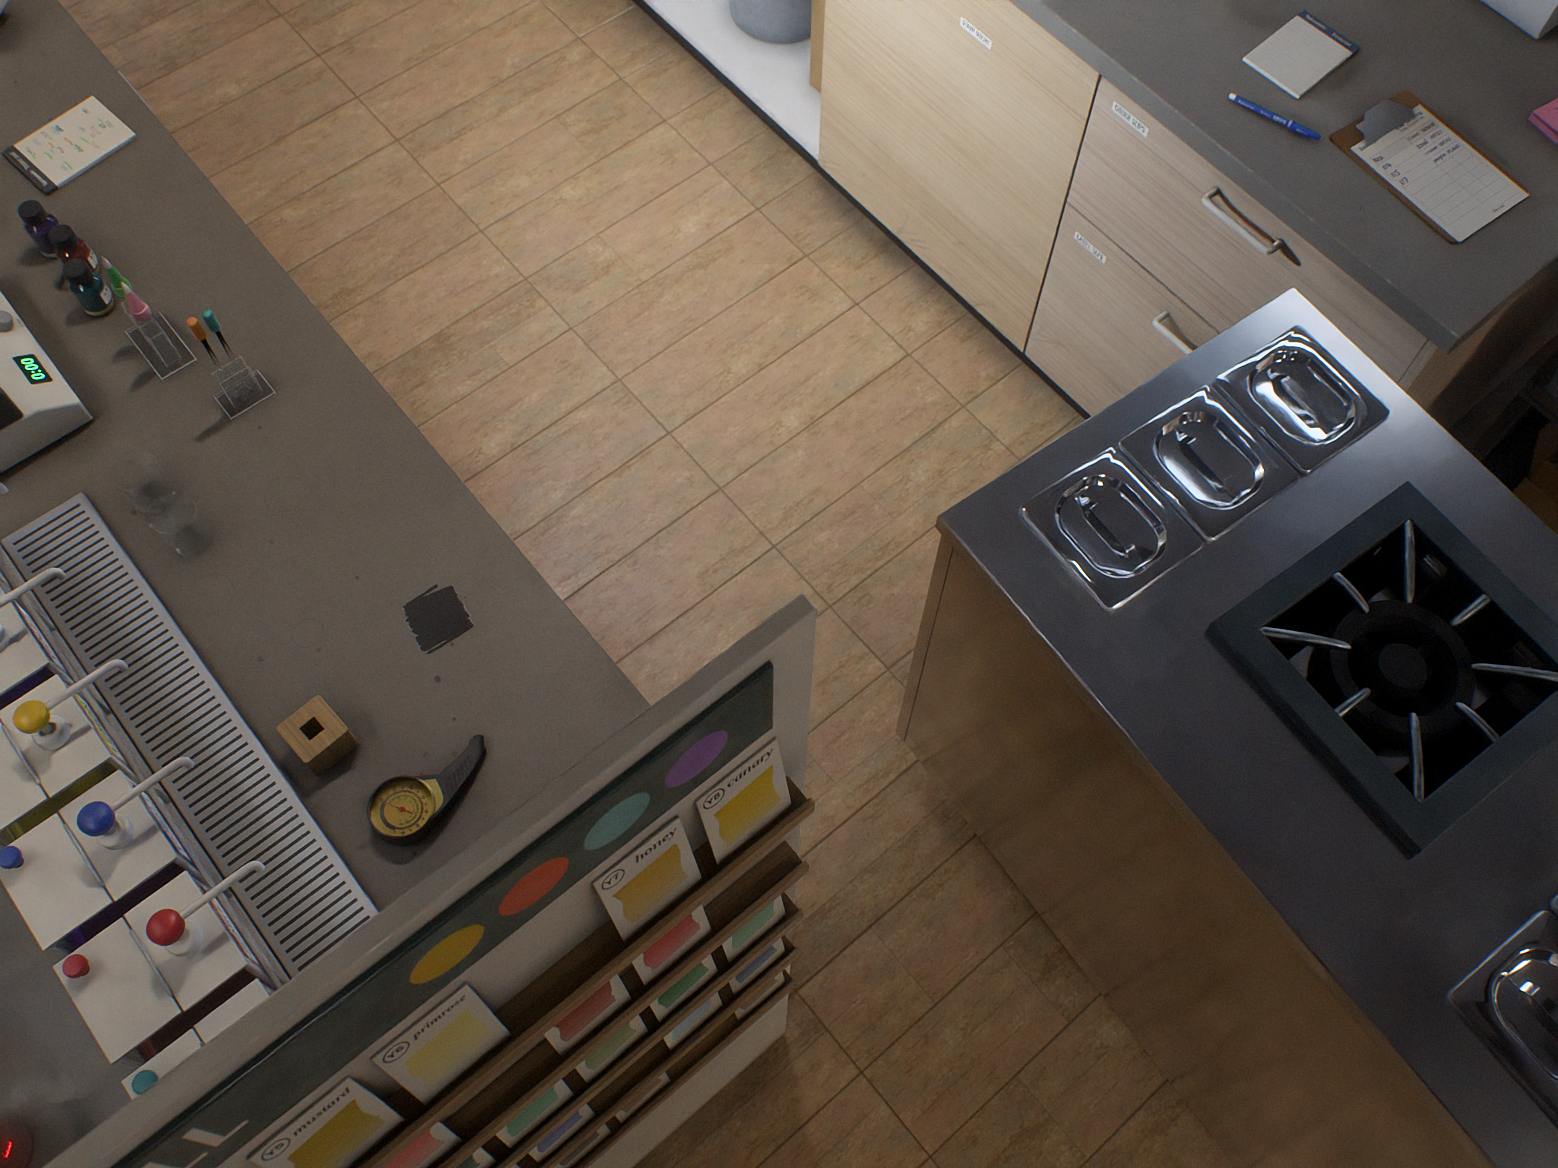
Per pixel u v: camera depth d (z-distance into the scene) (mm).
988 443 2849
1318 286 2055
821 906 2420
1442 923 1530
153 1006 1316
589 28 3341
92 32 3294
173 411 1776
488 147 3167
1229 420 1804
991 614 1786
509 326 2949
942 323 2980
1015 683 1840
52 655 1510
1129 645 1669
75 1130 1398
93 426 1763
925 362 2934
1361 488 1775
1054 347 2701
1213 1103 2051
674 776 903
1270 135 2032
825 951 2386
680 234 3070
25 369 1723
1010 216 2564
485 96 3236
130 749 1563
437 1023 937
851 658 2629
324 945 1471
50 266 1872
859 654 2633
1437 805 1568
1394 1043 1472
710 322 2966
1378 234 1954
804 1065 2303
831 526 2754
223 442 1757
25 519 1702
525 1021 1031
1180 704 1637
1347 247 1943
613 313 2970
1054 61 2224
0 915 1490
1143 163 2198
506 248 3040
